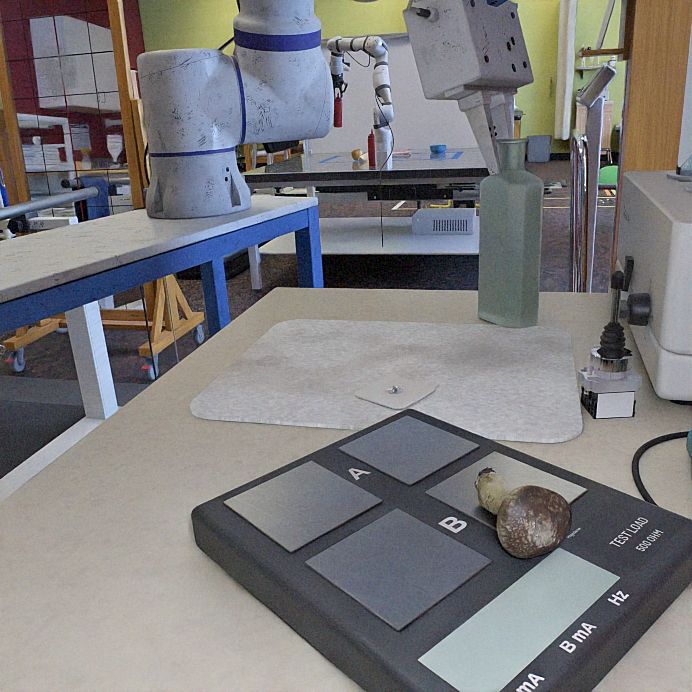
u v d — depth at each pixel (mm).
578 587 283
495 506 318
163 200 1219
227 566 338
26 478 2019
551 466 375
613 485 408
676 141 1872
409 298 804
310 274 1417
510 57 646
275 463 455
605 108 9806
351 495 357
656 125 1871
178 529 390
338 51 3893
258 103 1208
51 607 333
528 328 671
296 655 296
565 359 590
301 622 293
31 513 413
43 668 296
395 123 4835
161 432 508
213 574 351
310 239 1390
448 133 4773
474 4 590
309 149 5048
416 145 4854
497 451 394
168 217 1223
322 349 647
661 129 1871
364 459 391
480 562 300
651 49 1809
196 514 353
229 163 1248
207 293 1573
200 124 1188
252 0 1145
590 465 431
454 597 282
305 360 622
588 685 256
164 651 302
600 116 2172
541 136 10289
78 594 341
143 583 347
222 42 11274
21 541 386
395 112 4808
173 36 11441
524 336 650
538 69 10238
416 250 3912
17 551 377
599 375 488
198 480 440
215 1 11066
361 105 4847
